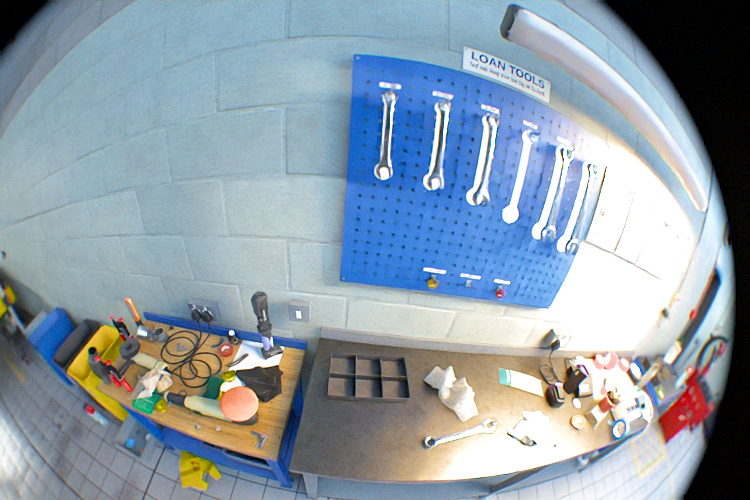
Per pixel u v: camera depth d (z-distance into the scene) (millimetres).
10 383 1242
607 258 623
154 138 662
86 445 1178
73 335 1335
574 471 1040
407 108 525
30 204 871
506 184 587
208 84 544
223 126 638
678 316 545
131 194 813
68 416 1308
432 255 786
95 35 291
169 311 1223
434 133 554
